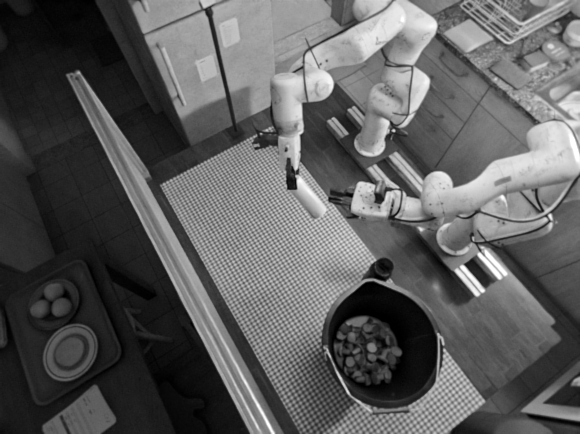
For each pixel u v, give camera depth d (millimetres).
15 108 2707
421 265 1359
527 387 1878
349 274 1350
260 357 1241
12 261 1667
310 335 1266
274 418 1139
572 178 792
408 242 1396
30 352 1283
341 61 965
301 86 875
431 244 1342
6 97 2753
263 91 2101
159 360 1973
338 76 2751
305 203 1081
